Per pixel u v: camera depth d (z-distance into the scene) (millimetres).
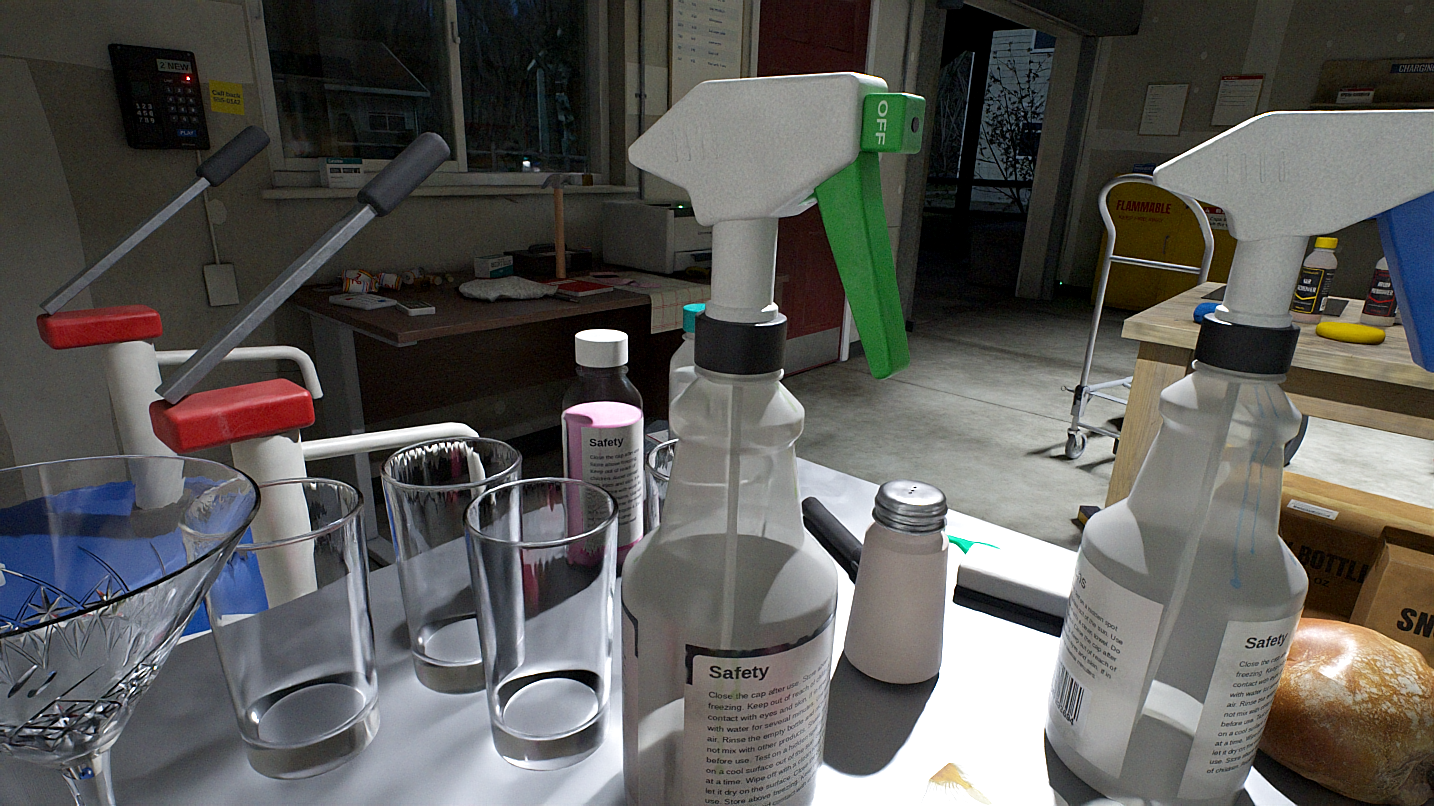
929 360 4773
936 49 4434
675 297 2424
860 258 244
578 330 2882
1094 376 4575
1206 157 299
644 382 2891
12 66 1702
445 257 2583
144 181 1927
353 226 692
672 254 2687
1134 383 1538
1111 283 6629
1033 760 385
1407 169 276
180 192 957
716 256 274
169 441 614
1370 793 360
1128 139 6701
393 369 2371
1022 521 2696
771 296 281
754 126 250
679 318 2460
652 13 2985
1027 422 3719
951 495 2879
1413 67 5440
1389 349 1334
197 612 929
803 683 300
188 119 1934
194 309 2075
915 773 373
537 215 2814
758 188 255
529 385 2774
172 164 1962
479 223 2647
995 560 526
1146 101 6538
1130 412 1555
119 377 940
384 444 767
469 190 2553
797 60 3703
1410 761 356
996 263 7467
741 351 274
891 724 405
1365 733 357
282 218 2183
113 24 1812
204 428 624
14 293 1795
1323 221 290
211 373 2142
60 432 1921
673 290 2429
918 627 419
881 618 421
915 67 4509
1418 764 363
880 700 422
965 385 4281
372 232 2381
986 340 5365
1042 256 6906
